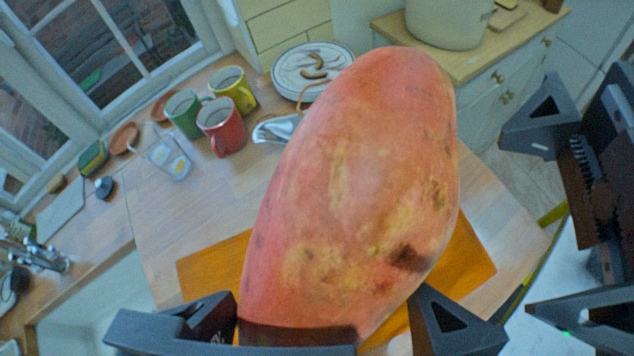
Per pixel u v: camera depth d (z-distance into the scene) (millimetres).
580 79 949
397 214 82
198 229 497
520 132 104
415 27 632
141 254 487
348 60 607
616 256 78
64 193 609
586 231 93
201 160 575
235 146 550
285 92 587
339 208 82
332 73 612
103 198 557
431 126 89
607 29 673
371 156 82
